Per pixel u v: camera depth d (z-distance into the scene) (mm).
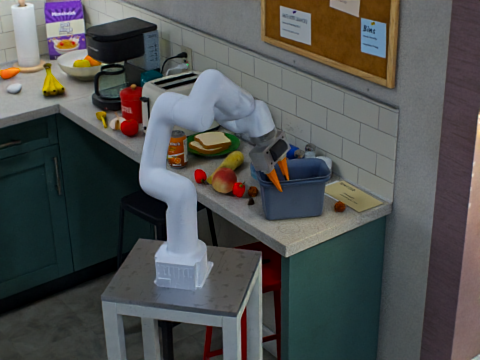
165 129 2241
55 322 3637
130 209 3200
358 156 2680
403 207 2591
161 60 3488
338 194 2664
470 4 2178
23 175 3474
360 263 2663
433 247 2535
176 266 2229
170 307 2197
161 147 2254
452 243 2467
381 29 2441
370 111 2579
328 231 2486
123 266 2359
